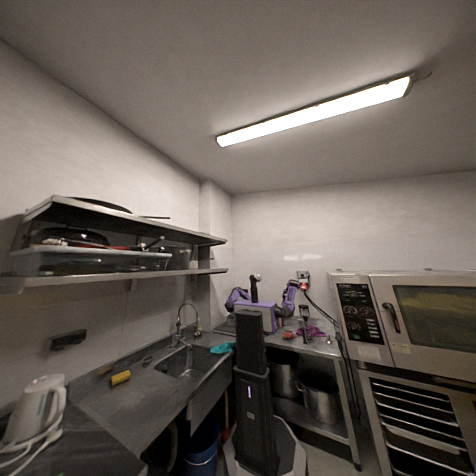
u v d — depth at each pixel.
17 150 0.868
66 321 0.911
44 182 0.937
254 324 1.098
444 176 1.600
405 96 0.887
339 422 1.189
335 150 1.452
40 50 0.915
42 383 0.696
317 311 1.810
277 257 2.168
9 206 0.811
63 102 1.086
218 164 1.894
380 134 1.228
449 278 0.914
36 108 0.964
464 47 0.719
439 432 0.815
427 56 0.762
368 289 1.063
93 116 1.238
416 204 1.646
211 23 0.732
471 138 1.176
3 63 0.880
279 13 0.680
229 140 1.383
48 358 0.831
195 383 0.939
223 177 2.205
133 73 0.984
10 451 0.582
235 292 1.619
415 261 1.544
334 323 1.714
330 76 0.886
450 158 1.395
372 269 1.678
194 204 2.155
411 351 0.912
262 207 2.466
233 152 1.640
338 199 1.997
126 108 1.246
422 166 1.537
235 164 1.855
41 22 0.793
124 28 0.781
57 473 0.521
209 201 2.165
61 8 0.737
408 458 0.927
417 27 0.676
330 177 1.908
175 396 0.848
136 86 1.063
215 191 2.349
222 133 1.396
